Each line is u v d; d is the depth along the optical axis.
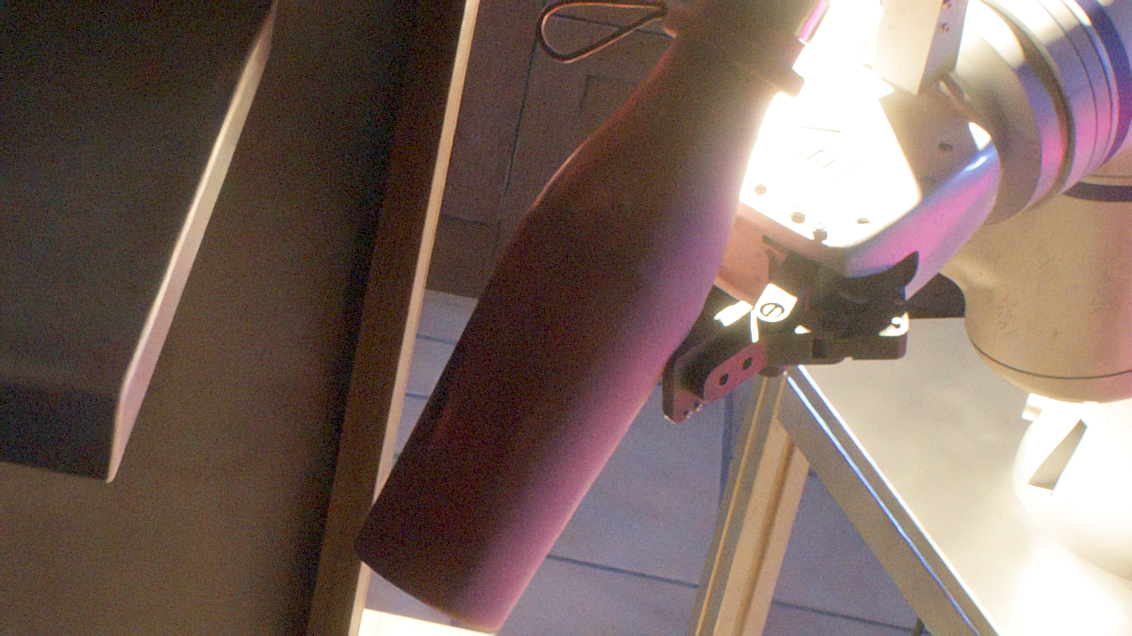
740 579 2.182
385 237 1.134
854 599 3.352
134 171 0.963
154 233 0.931
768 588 2.193
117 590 1.261
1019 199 1.165
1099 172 1.222
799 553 3.415
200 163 0.972
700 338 1.077
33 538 1.255
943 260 1.133
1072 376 1.298
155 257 0.919
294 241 1.156
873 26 1.182
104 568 1.256
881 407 2.025
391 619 1.587
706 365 1.079
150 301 0.897
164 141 0.982
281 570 1.240
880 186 1.108
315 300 1.168
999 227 1.277
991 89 1.146
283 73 1.119
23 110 0.989
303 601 1.246
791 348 1.091
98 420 0.855
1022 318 1.293
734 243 1.130
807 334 1.086
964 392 2.054
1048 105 1.138
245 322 1.179
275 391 1.194
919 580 1.917
